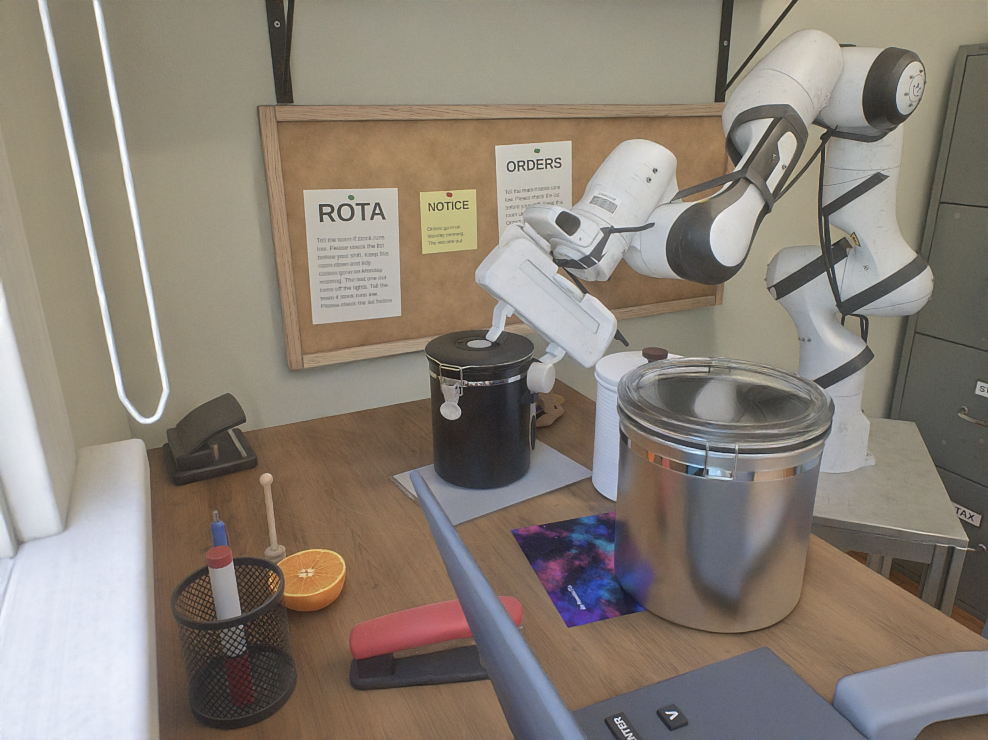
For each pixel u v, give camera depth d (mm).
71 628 272
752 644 612
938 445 1763
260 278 1092
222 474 914
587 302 876
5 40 543
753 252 1523
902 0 1498
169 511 834
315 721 539
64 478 361
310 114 1033
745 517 580
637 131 1291
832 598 669
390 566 726
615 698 533
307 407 1186
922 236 1754
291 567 673
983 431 1658
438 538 396
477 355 821
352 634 570
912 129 1626
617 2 1216
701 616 618
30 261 370
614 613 652
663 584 627
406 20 1074
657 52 1278
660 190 873
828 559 728
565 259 876
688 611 621
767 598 613
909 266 1120
